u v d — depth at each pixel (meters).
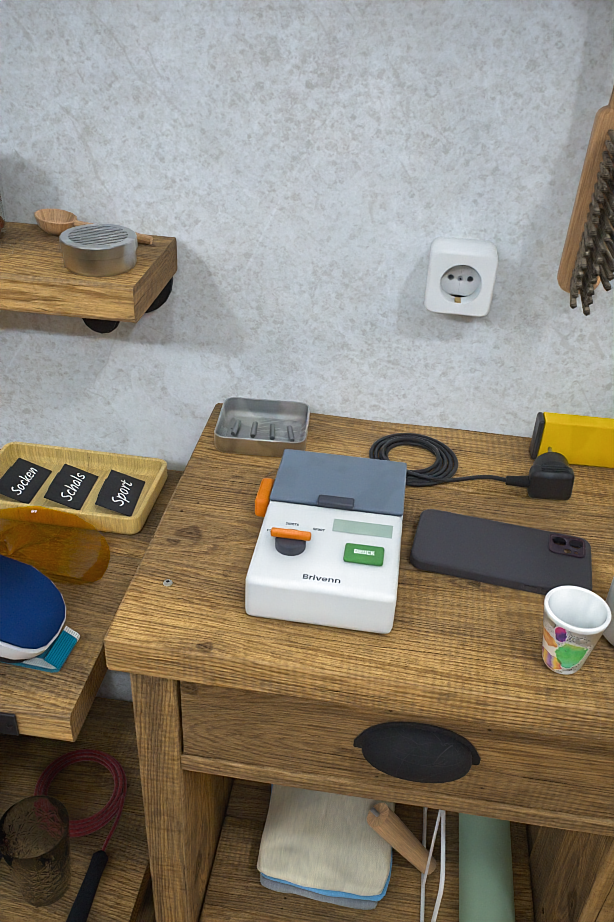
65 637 0.756
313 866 0.942
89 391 0.978
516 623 0.675
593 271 0.734
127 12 0.749
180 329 0.916
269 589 0.642
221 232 0.849
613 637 0.648
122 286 0.735
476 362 0.887
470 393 0.908
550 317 0.848
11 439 1.034
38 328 0.941
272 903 0.948
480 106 0.749
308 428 0.912
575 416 0.864
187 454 1.007
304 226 0.833
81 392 0.980
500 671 0.631
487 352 0.879
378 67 0.744
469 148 0.770
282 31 0.739
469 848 0.965
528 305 0.844
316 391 0.934
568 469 0.803
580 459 0.871
